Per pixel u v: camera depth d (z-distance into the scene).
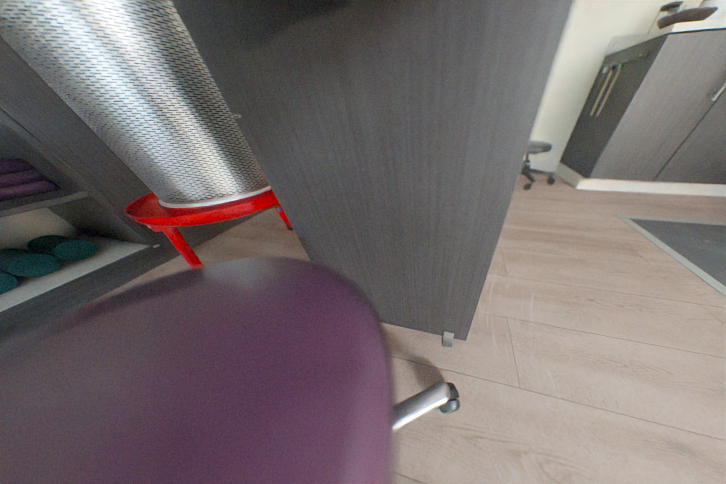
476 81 0.196
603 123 1.294
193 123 0.482
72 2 0.346
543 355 0.516
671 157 1.212
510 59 0.180
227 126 0.542
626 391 0.448
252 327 0.136
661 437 0.386
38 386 0.108
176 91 0.447
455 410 0.407
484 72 0.190
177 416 0.096
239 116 0.536
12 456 0.085
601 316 0.606
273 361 0.118
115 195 0.683
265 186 0.630
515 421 0.410
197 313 0.146
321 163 0.296
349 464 0.090
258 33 0.212
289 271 0.192
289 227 1.059
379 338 0.152
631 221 1.074
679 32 0.924
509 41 0.173
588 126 1.448
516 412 0.422
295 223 0.403
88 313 0.153
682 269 0.765
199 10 0.212
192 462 0.084
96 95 0.380
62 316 0.157
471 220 0.299
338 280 0.189
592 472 0.351
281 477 0.083
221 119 0.526
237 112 0.278
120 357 0.120
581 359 0.506
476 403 0.436
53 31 0.327
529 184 1.462
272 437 0.092
